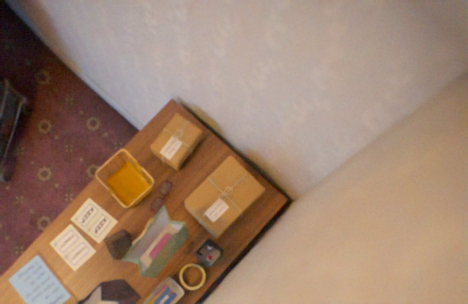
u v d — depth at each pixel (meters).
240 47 0.657
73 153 1.830
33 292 1.019
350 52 0.497
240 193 0.959
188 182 1.051
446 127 0.292
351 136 0.624
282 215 1.049
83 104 1.856
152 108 1.395
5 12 1.897
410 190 0.229
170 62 0.931
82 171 1.820
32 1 1.549
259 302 0.362
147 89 1.251
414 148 0.311
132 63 1.149
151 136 1.066
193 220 1.039
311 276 0.272
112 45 1.159
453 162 0.215
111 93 1.692
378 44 0.469
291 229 0.605
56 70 1.875
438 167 0.225
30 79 1.871
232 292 0.623
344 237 0.277
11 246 1.785
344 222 0.315
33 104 1.858
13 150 1.835
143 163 1.058
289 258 0.410
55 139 1.838
